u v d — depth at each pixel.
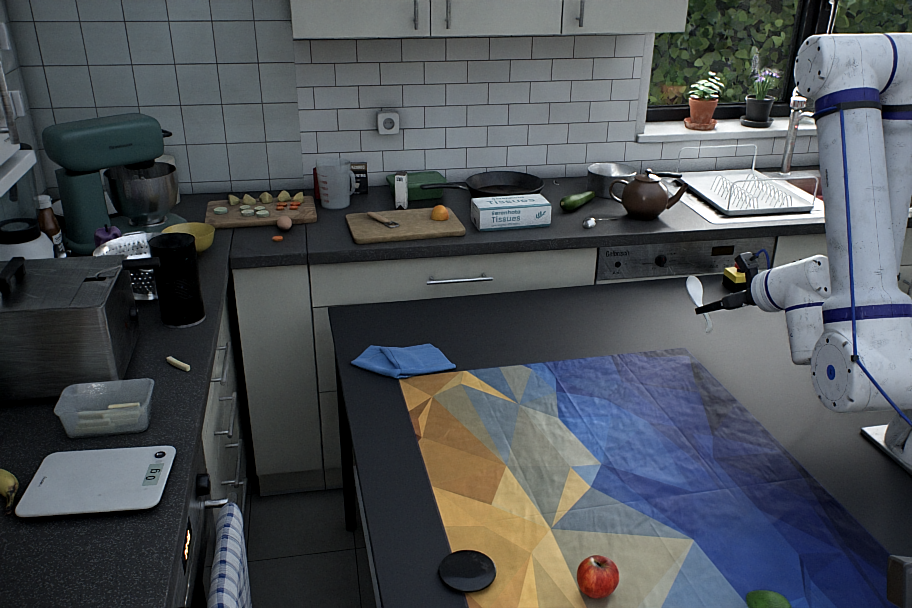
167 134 2.405
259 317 2.460
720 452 1.729
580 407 1.881
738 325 2.268
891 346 1.547
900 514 1.559
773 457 1.715
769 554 1.456
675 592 1.371
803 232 2.641
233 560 1.499
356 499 2.798
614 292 2.459
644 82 2.979
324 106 2.803
